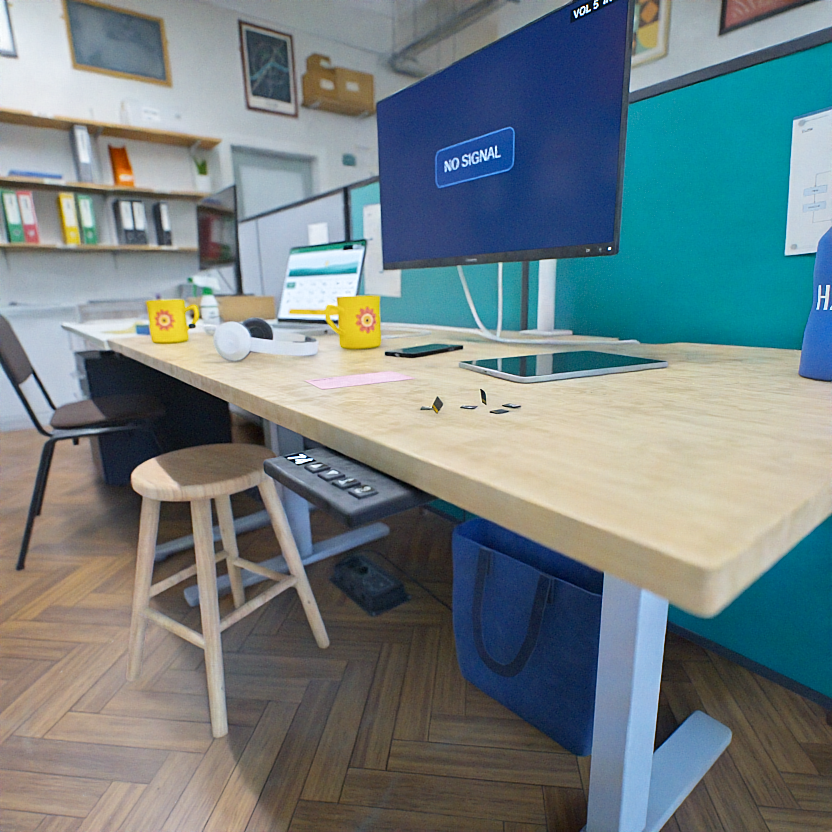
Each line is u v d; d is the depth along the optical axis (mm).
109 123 3554
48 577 1641
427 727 1044
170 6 3915
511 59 862
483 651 1016
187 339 1291
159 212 3889
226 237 2237
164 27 3896
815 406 479
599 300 1143
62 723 1078
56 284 3787
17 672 1229
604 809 765
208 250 2442
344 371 756
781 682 977
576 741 962
